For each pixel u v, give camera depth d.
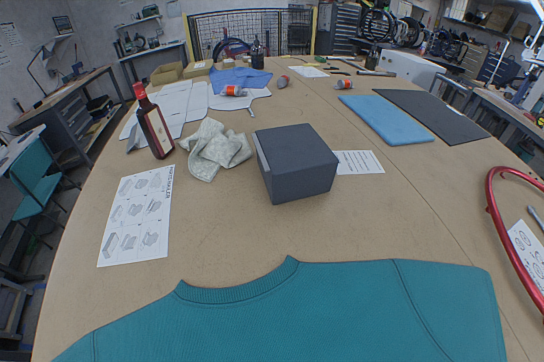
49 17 1.190
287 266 0.241
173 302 0.205
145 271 0.235
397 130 0.461
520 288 0.160
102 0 1.655
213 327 0.187
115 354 0.149
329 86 0.709
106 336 0.162
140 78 2.791
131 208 0.312
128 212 0.306
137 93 0.298
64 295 0.189
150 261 0.246
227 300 0.213
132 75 2.697
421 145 0.436
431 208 0.298
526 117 0.712
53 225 1.121
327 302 0.206
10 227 0.785
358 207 0.307
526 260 0.187
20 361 0.359
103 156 0.435
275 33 2.921
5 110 0.870
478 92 0.984
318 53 4.186
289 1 4.885
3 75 0.792
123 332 0.170
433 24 3.752
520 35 1.735
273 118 0.516
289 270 0.237
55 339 0.142
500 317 0.145
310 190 0.311
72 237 0.262
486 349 0.122
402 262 0.232
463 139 0.462
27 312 0.664
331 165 0.279
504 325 0.135
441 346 0.145
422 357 0.142
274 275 0.233
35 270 0.889
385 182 0.345
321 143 0.306
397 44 2.526
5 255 0.771
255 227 0.288
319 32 3.825
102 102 2.130
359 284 0.218
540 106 0.778
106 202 0.323
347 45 3.703
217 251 0.261
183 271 0.239
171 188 0.345
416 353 0.147
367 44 2.496
